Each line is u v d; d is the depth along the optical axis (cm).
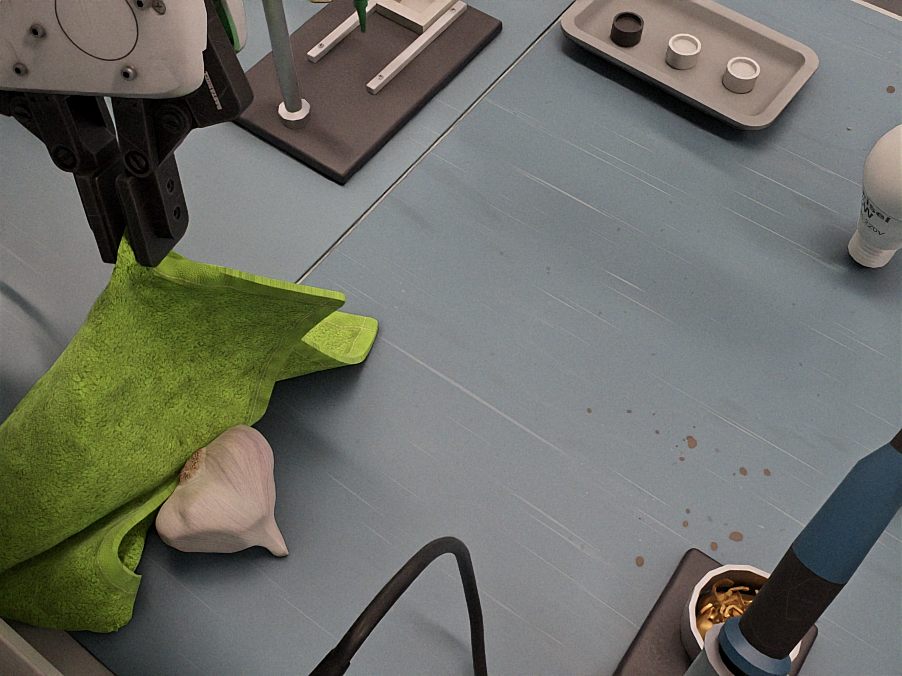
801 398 51.2
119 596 42.9
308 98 62.1
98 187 33.5
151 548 46.5
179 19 28.2
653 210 58.3
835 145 61.3
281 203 58.5
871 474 30.2
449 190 59.1
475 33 65.6
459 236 57.1
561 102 63.3
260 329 42.3
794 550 32.3
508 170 60.0
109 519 45.2
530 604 45.1
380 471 48.8
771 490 48.3
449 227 57.5
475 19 66.3
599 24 66.9
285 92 58.5
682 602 44.0
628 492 48.2
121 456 41.6
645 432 50.1
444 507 47.7
